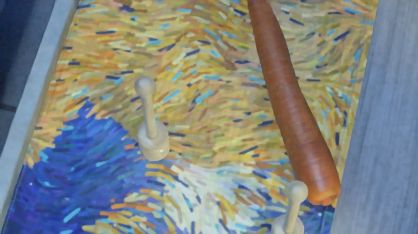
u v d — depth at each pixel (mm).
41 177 610
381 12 656
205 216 600
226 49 645
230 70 638
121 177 610
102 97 632
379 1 659
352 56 642
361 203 603
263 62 623
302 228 570
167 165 613
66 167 613
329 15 654
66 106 630
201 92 633
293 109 601
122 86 635
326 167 583
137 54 644
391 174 610
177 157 615
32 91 620
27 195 606
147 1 659
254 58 642
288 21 652
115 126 624
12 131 609
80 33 650
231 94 632
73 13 653
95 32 651
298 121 597
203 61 641
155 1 659
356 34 648
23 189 607
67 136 621
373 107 628
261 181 608
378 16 655
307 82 635
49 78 631
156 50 645
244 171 611
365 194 605
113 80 636
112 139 620
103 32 650
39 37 1360
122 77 637
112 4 659
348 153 616
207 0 659
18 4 1382
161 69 639
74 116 627
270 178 609
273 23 632
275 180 608
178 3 659
